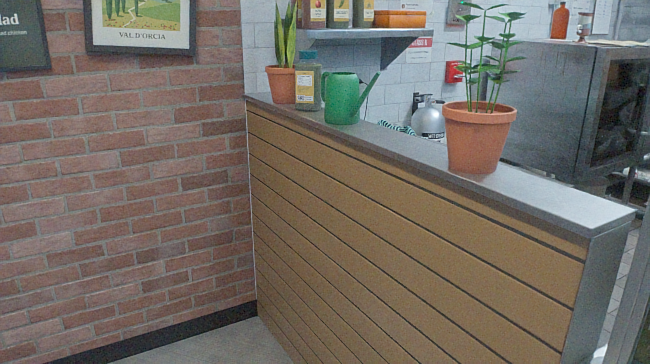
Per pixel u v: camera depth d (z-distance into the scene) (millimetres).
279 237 1937
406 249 1193
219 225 2117
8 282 1720
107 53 1667
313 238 1655
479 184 923
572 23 2999
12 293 1739
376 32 1902
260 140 1928
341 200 1437
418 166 1073
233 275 2240
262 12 1916
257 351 2123
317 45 2094
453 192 1011
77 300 1881
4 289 1720
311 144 1544
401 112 2467
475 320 1019
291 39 1670
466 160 973
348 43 2172
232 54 1907
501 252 922
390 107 2418
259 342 2183
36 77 1572
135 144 1816
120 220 1879
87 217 1806
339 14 1829
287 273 1926
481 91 2737
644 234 742
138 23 1663
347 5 1833
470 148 956
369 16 1968
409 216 1160
